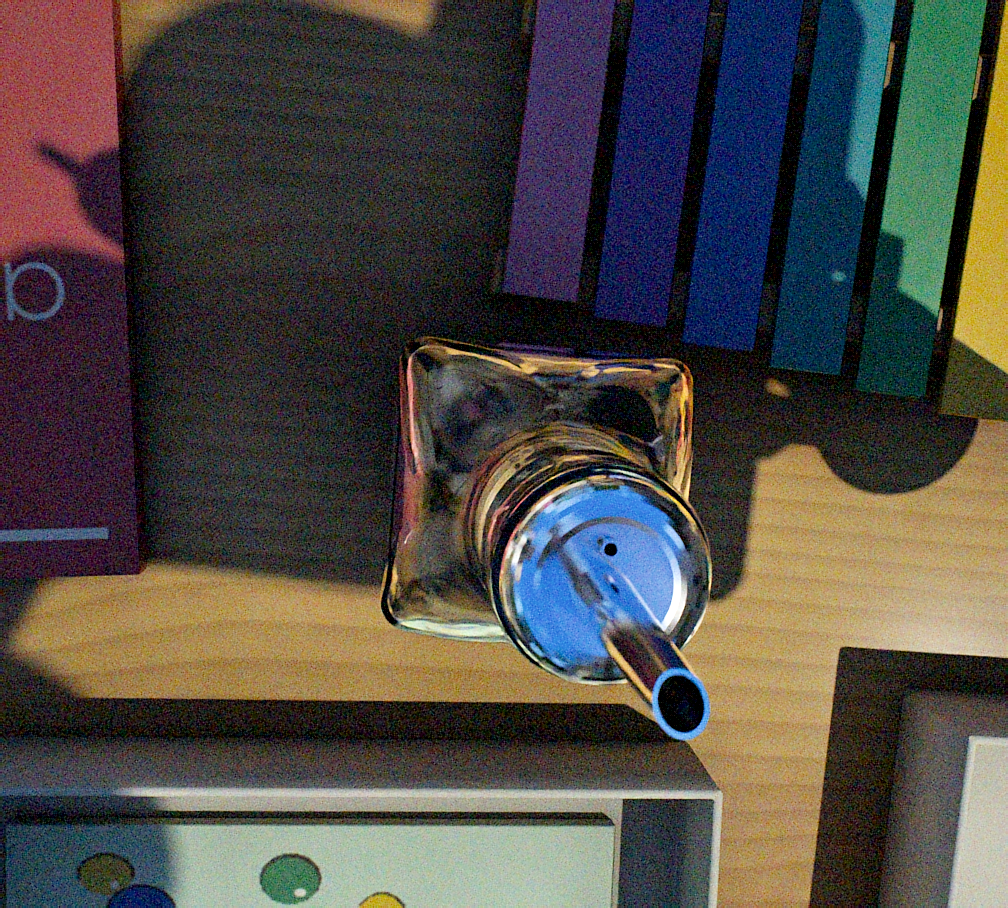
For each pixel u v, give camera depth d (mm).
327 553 409
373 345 403
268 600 409
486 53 396
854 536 423
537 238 383
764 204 387
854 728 430
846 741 430
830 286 392
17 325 382
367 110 395
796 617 424
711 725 426
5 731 406
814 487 420
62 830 401
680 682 121
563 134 380
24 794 363
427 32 394
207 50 389
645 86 381
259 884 408
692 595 156
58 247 380
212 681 410
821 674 427
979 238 394
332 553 409
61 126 377
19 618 403
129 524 391
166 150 391
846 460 420
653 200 384
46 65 374
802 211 388
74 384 385
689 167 405
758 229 388
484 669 417
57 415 385
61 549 390
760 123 385
